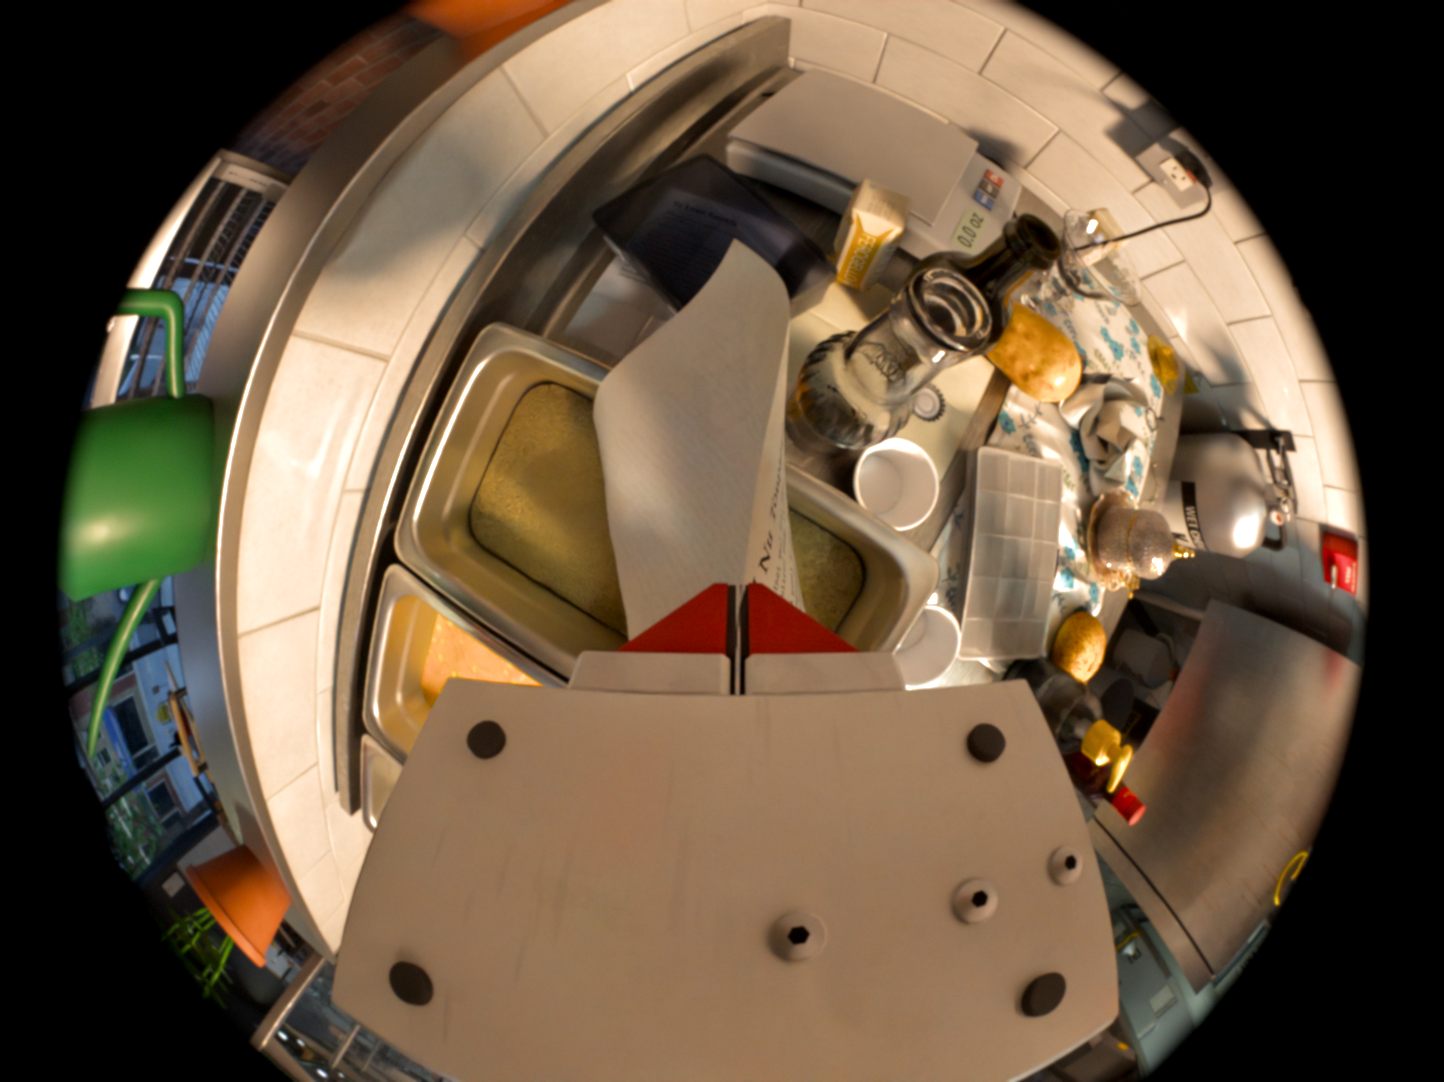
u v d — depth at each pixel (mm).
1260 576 299
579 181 198
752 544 110
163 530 70
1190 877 228
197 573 118
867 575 283
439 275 193
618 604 302
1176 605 612
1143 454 276
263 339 90
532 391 276
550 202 195
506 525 297
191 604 125
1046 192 215
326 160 62
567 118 158
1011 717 52
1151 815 432
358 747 311
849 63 174
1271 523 209
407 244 149
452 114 88
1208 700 406
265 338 90
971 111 166
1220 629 426
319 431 175
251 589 159
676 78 156
